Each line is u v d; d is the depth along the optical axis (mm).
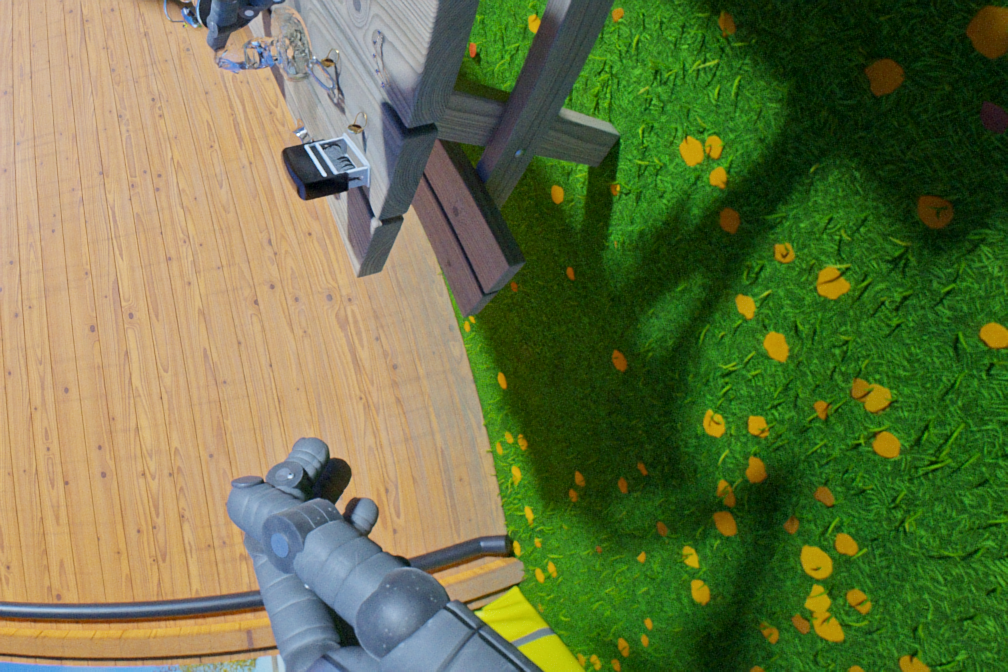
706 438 500
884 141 203
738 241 454
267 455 1603
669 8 521
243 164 2099
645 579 584
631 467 699
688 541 493
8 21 2843
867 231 232
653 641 505
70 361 1927
